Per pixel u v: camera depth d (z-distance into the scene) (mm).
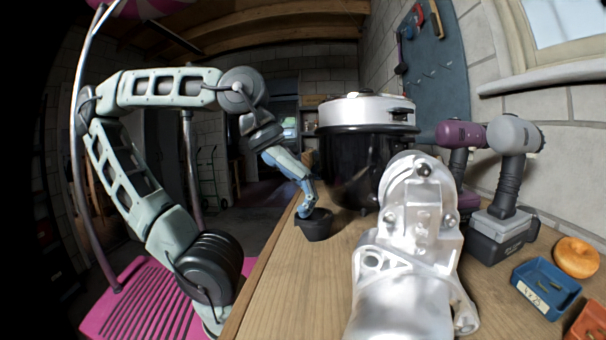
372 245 115
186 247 241
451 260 108
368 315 86
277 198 3412
